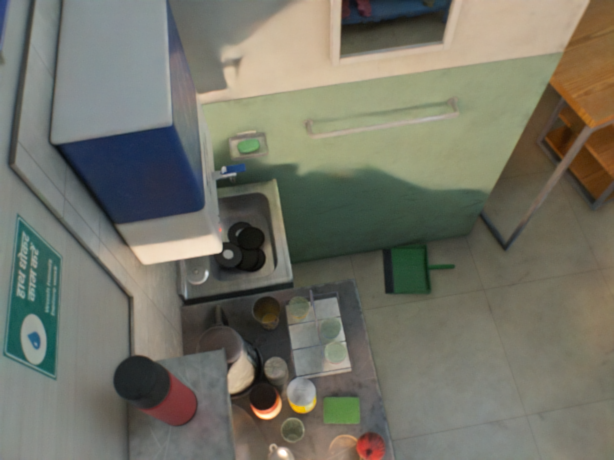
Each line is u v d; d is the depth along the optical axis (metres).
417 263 2.564
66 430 0.743
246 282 1.653
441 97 1.656
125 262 1.119
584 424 2.194
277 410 1.401
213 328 1.336
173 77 0.910
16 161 0.700
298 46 1.382
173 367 1.040
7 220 0.675
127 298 1.130
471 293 2.485
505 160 2.054
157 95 0.845
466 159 2.002
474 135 1.869
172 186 0.971
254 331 1.555
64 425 0.739
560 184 2.743
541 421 2.207
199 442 0.973
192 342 1.547
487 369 2.318
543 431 2.189
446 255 2.581
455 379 2.304
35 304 0.704
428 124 1.770
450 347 2.371
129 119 0.825
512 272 2.526
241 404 1.459
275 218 1.755
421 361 2.347
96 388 0.878
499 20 1.410
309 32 1.346
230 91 1.488
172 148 0.876
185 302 1.656
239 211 1.887
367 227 2.374
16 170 0.708
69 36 0.919
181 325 1.572
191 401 0.954
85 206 0.934
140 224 1.072
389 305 2.474
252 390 1.349
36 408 0.670
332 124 1.689
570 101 1.768
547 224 2.637
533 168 2.795
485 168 2.083
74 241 0.888
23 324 0.663
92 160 0.868
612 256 2.542
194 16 1.247
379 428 1.416
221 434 0.978
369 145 1.822
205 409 1.000
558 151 2.764
